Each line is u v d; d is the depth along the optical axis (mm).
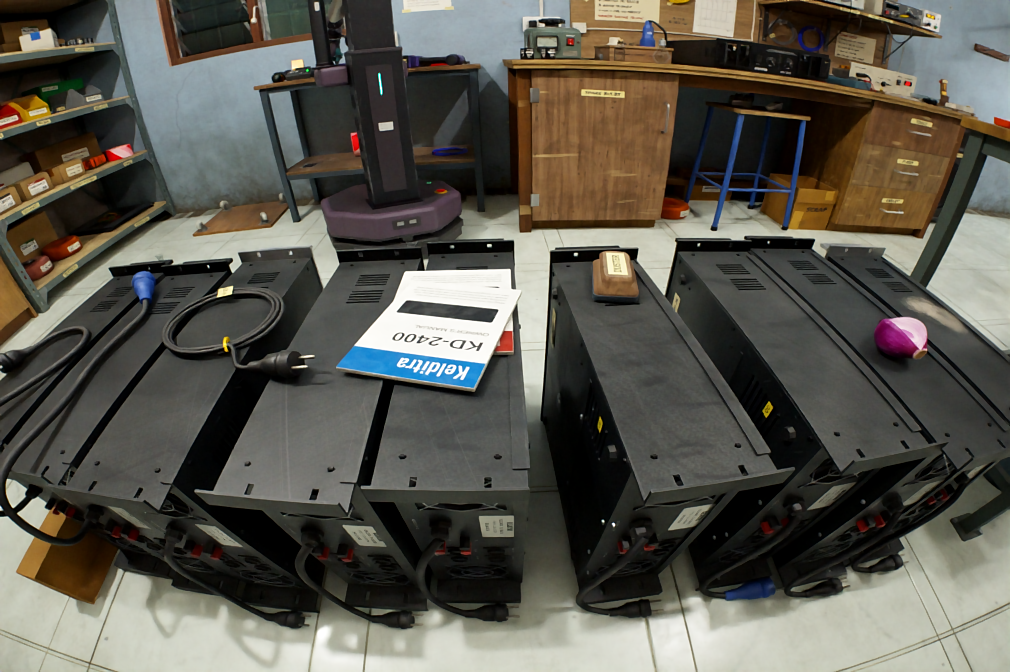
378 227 1583
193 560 597
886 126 1546
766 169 2430
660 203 1861
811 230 1993
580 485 626
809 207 1911
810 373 482
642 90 1528
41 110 1401
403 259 767
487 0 1819
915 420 404
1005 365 455
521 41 1970
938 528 651
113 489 359
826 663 478
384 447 421
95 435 425
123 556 661
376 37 1245
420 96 2163
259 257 788
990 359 470
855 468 350
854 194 1793
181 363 536
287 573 564
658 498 349
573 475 677
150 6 1659
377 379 502
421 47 1981
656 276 1601
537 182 1798
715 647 547
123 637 531
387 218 1575
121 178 2351
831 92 1484
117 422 440
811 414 426
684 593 645
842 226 1977
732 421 429
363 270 740
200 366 531
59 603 559
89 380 504
